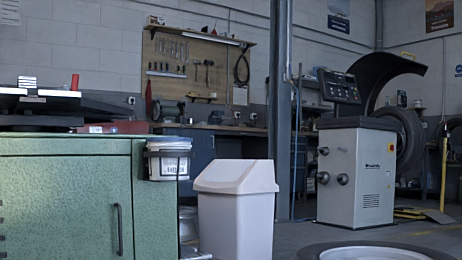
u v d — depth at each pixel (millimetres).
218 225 1777
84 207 1056
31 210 973
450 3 5560
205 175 1859
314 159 5745
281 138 3421
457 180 5795
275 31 3396
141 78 4408
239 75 5159
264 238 1811
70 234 1041
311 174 5907
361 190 3152
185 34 4493
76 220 1047
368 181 3189
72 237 1046
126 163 1113
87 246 1073
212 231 1812
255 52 5276
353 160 3108
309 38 5794
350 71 3827
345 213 3220
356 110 4191
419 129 3403
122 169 1108
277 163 3428
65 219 1029
